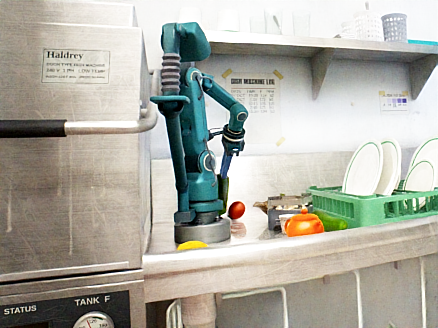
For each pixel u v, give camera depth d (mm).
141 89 861
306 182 1588
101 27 793
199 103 1054
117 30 806
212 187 1042
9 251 656
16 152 689
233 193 1460
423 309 989
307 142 1672
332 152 1660
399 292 1727
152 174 1350
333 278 1612
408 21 2003
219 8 1607
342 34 1500
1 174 672
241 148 1255
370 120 1816
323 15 1806
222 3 1616
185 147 1046
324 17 1806
